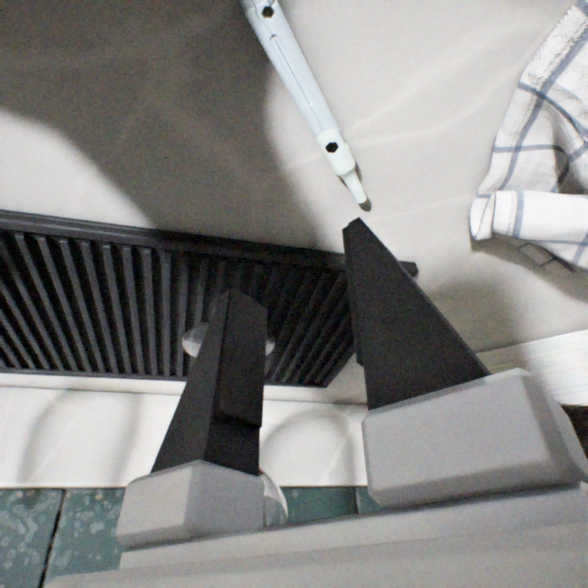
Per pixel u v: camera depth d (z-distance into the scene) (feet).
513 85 0.572
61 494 1.184
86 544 1.133
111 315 0.969
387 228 0.795
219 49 0.512
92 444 1.258
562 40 0.512
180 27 0.490
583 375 1.130
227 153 0.637
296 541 0.183
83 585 0.200
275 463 1.380
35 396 1.290
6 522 1.112
